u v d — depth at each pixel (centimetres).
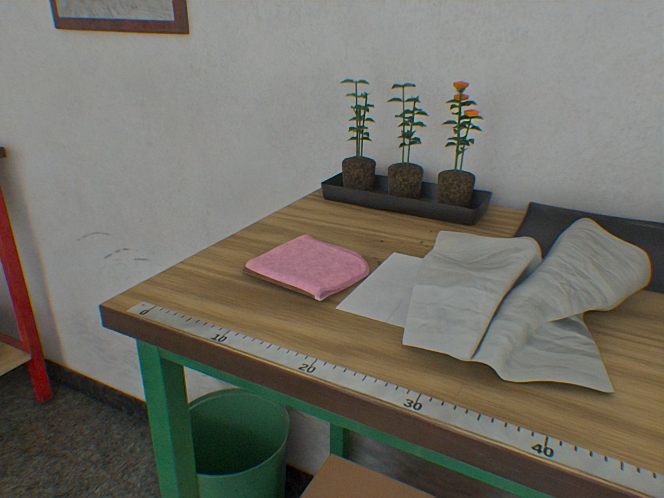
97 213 143.8
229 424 136.8
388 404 43.2
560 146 83.0
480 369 47.6
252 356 49.1
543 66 80.2
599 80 77.5
